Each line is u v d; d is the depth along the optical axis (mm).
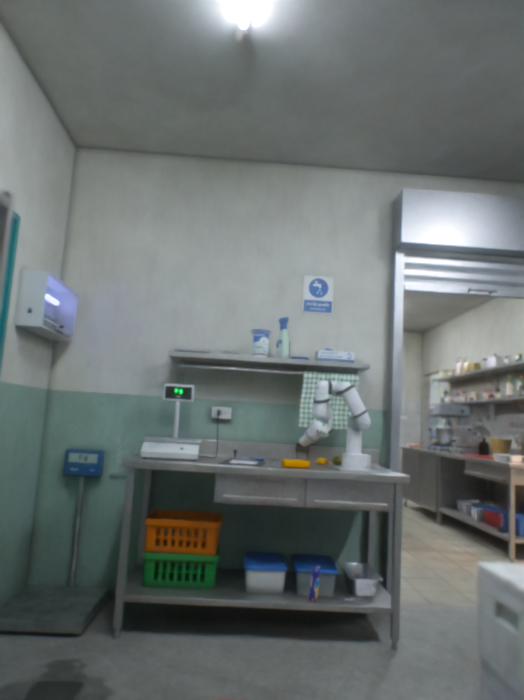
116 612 2585
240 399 3344
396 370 3329
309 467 2870
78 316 3364
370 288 3479
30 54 2617
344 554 3250
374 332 3442
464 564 4452
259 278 3452
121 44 2507
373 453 3315
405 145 3244
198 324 3394
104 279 3403
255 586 2745
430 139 3161
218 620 2879
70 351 3333
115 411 3298
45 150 3005
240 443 3285
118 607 2588
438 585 3792
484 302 6940
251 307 3425
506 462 4791
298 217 3520
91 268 3409
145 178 3505
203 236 3472
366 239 3522
